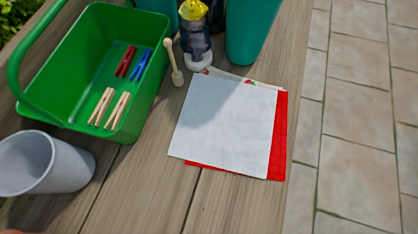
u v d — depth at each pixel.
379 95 1.313
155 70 0.306
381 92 1.322
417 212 1.037
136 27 0.354
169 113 0.339
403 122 1.238
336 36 1.514
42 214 0.277
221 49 0.395
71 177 0.248
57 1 0.199
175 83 0.352
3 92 0.243
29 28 0.255
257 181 0.297
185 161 0.306
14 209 0.279
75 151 0.259
